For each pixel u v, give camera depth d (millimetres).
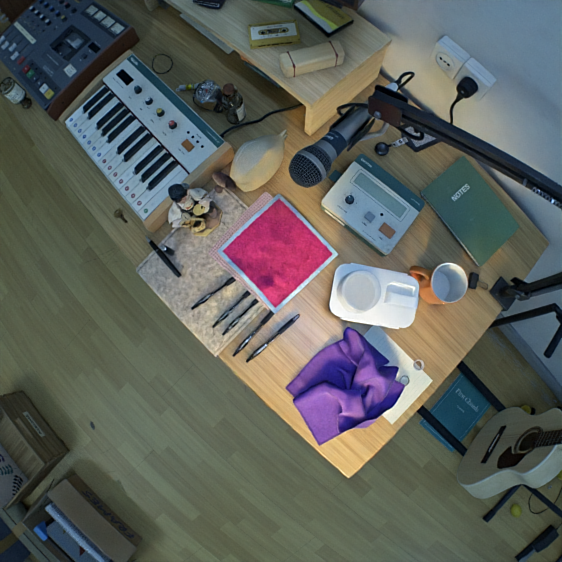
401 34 768
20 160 1654
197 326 849
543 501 1383
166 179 836
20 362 1563
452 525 1510
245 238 864
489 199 874
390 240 826
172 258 863
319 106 781
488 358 1584
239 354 849
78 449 1530
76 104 844
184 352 1578
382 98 463
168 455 1536
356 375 817
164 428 1547
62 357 1569
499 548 1493
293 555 1496
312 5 739
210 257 864
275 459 1540
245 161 778
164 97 837
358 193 835
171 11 933
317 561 1493
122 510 1506
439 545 1500
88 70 852
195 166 821
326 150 545
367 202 833
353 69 740
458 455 1543
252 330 854
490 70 658
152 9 929
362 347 826
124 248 869
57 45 867
